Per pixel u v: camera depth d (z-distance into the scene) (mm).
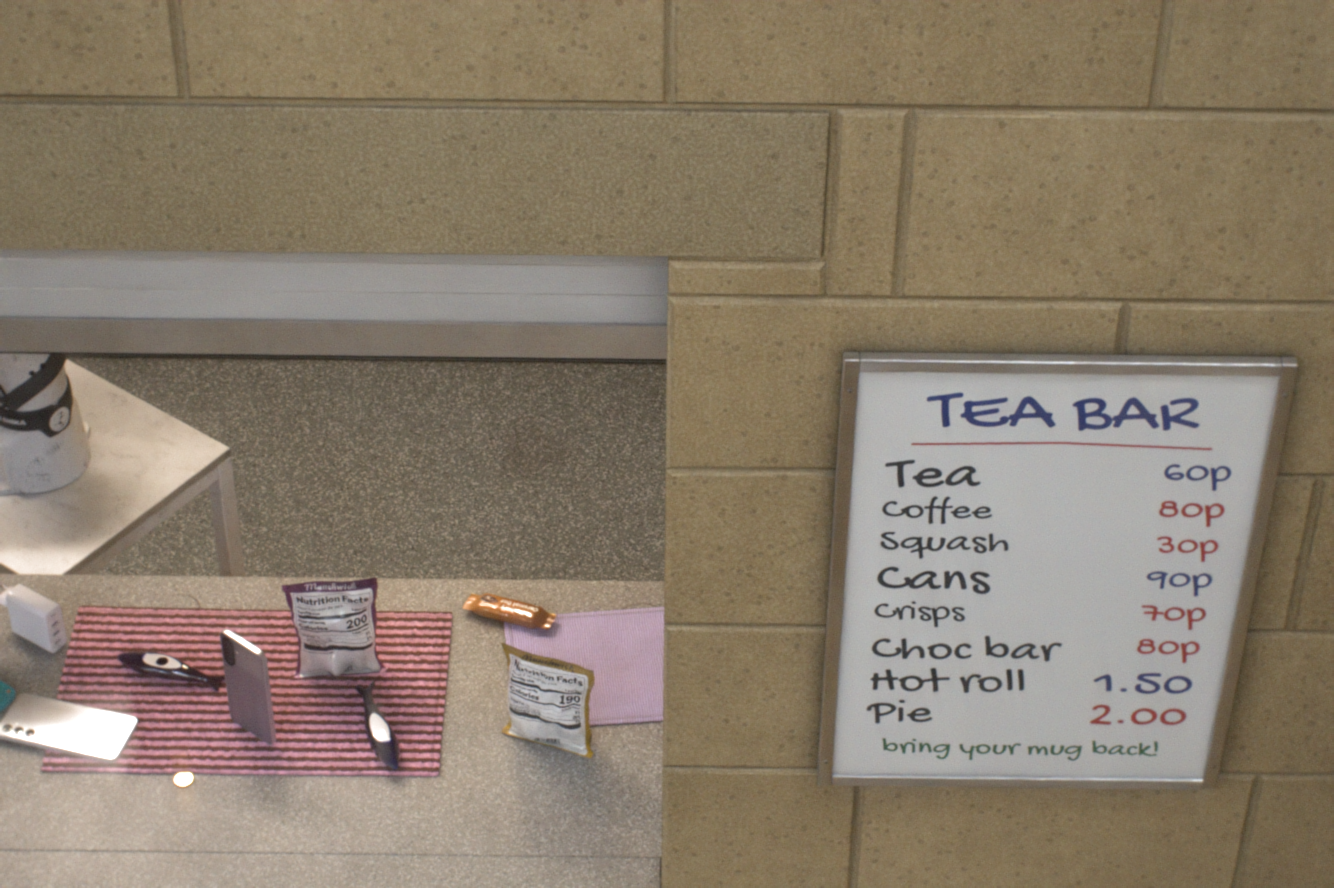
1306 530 3055
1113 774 3278
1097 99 2700
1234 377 2899
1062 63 2674
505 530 5404
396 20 2650
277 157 2750
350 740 3752
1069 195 2772
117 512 4179
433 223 2799
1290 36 2653
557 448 5581
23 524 4158
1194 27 2648
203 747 3741
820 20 2646
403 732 3763
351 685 3827
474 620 3926
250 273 3041
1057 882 3420
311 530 5400
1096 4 2633
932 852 3387
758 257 2825
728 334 2885
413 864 3601
